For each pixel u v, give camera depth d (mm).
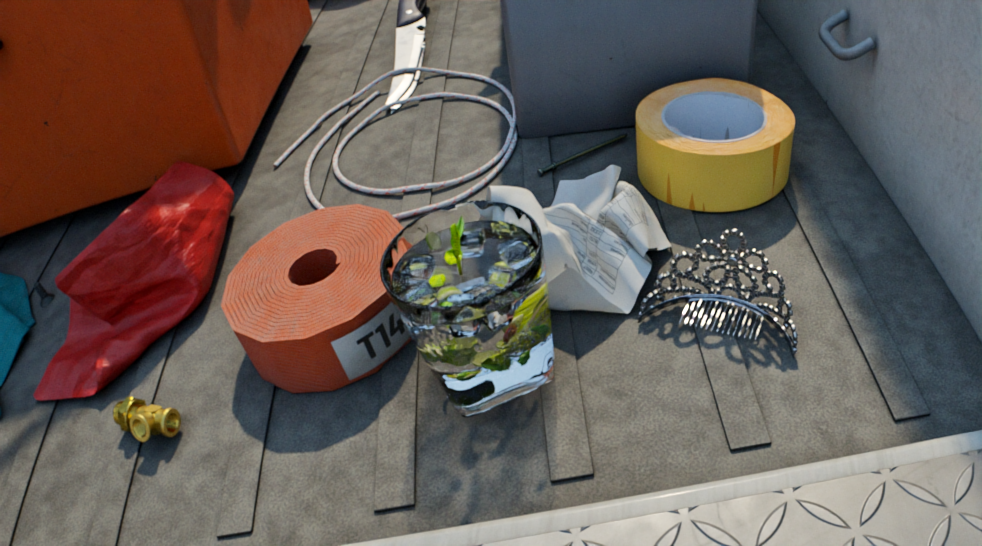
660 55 552
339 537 350
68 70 397
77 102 420
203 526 345
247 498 356
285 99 638
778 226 525
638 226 455
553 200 528
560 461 386
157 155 487
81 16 372
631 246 475
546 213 463
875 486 341
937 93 455
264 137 591
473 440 394
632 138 591
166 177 441
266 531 347
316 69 680
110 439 373
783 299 435
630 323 455
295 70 681
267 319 378
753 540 320
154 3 393
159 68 433
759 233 518
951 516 333
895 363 445
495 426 401
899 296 486
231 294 390
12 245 494
